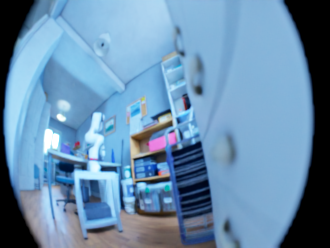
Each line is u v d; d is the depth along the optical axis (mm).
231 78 72
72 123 3079
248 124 58
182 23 164
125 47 1620
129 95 2232
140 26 1354
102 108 2692
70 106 2293
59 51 907
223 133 134
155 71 2087
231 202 108
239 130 78
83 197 1259
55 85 1400
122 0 879
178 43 325
